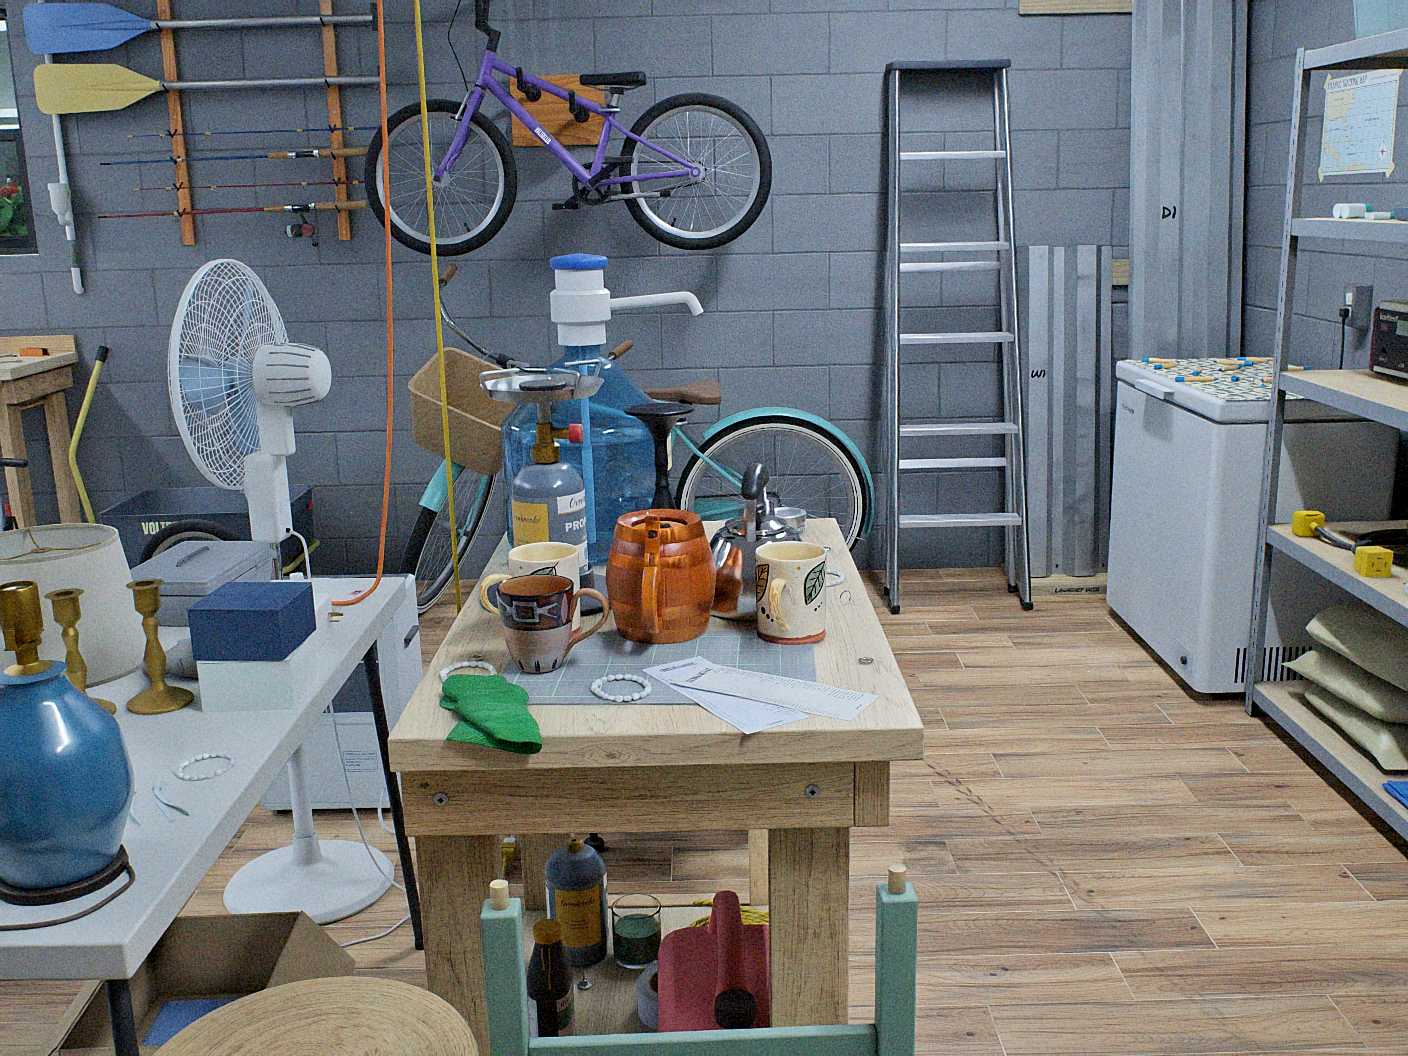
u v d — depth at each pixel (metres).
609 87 4.566
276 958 2.368
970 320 4.766
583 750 1.346
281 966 2.184
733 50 4.538
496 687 1.434
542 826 1.399
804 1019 1.500
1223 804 3.031
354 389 4.818
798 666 1.514
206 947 2.355
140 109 4.575
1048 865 2.778
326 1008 1.295
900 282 4.732
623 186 4.338
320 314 4.751
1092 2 4.482
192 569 2.128
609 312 1.977
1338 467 3.437
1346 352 3.885
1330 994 2.306
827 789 1.390
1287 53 4.218
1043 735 3.443
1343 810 2.985
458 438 4.099
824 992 1.492
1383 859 2.762
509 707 1.372
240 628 1.717
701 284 4.731
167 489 4.763
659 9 4.504
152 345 4.776
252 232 4.680
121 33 4.453
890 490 4.506
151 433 4.854
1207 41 4.415
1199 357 4.553
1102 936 2.508
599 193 4.404
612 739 1.343
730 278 4.726
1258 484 3.448
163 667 1.763
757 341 4.782
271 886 2.693
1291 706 3.358
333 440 4.864
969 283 4.734
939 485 4.914
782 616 1.580
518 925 1.123
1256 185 4.486
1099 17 4.515
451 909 1.465
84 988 2.247
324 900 2.649
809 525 2.166
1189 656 3.636
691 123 4.596
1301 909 2.580
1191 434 3.590
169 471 4.889
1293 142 3.180
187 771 1.561
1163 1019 2.250
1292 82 4.189
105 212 4.660
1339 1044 2.168
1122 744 3.374
